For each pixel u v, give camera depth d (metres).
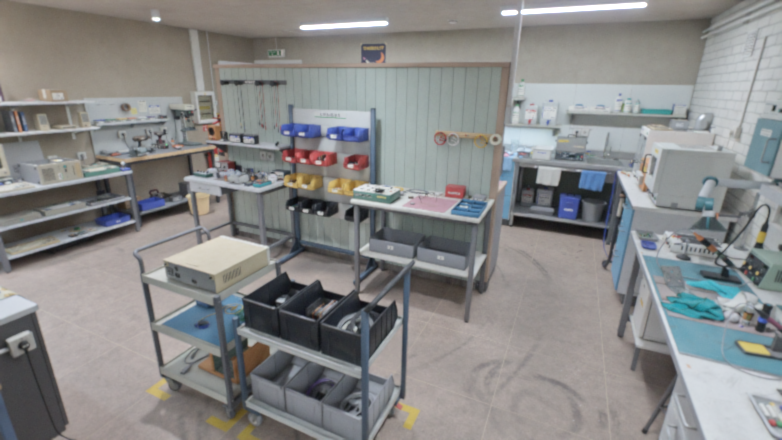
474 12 4.038
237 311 2.239
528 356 2.609
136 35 4.973
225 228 4.816
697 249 2.259
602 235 4.803
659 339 2.443
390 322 1.820
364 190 3.060
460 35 5.242
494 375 2.431
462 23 4.744
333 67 3.463
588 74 4.736
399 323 1.903
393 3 3.669
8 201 4.064
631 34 4.452
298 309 1.862
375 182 3.516
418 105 3.235
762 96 2.705
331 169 3.668
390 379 1.958
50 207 3.920
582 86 4.795
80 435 1.970
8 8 3.847
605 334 2.858
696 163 2.813
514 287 3.511
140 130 5.173
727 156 2.727
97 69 4.630
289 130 3.648
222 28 5.540
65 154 4.462
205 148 5.457
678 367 1.362
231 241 2.207
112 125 4.850
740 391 1.246
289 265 3.861
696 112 4.142
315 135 3.517
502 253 4.229
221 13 4.353
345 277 3.639
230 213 4.474
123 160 4.518
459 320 2.999
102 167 4.311
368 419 1.646
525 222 5.221
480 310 3.138
